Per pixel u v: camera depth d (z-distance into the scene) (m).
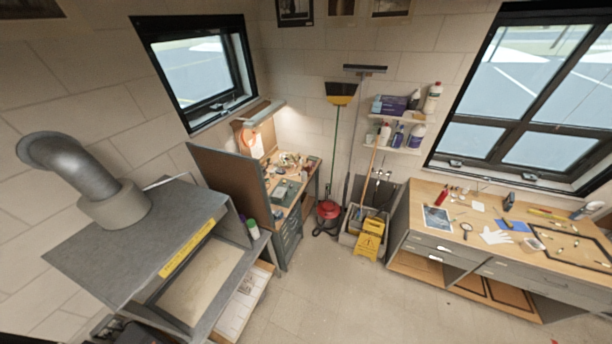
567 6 1.033
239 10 1.463
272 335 1.754
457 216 1.624
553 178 1.700
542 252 1.371
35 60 0.701
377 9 1.318
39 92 0.724
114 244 0.850
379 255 2.228
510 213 1.633
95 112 0.871
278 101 1.936
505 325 1.766
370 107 1.742
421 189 1.880
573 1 1.017
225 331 1.523
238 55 1.751
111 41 0.866
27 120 0.714
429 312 1.854
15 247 0.758
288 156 2.218
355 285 2.052
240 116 1.708
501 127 1.638
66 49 0.758
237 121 1.688
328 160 2.326
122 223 0.896
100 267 0.773
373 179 2.232
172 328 0.962
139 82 0.994
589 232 1.481
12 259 0.759
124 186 0.905
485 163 1.840
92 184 0.789
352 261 2.250
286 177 2.073
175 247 0.829
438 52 1.335
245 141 1.763
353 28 1.435
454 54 1.310
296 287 2.054
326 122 2.013
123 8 0.878
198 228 0.904
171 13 1.055
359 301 1.938
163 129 1.155
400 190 2.187
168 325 0.980
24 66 0.683
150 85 1.041
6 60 0.651
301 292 2.015
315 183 2.585
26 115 0.710
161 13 1.013
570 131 1.468
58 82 0.758
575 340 1.681
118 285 0.718
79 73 0.802
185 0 1.104
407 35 1.342
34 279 0.824
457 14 1.194
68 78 0.778
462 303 1.903
